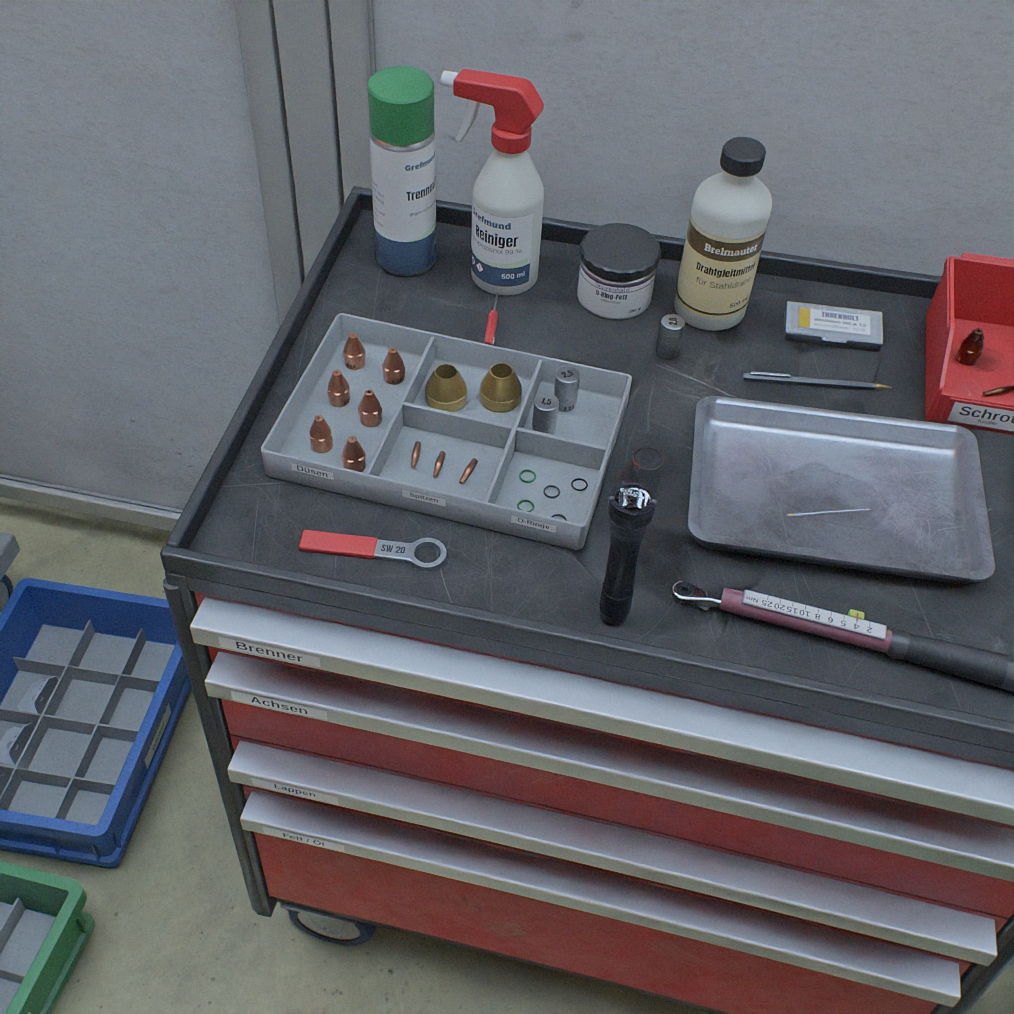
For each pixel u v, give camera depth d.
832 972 1.232
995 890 1.108
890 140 1.312
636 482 0.929
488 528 1.078
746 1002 1.422
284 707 1.105
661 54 1.299
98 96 1.510
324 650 1.028
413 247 1.281
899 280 1.294
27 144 1.592
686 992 1.444
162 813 1.848
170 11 1.401
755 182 1.163
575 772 1.069
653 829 1.180
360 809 1.222
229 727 1.232
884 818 1.033
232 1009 1.667
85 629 1.998
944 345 1.164
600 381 1.180
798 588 1.045
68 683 1.966
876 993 1.321
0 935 1.680
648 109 1.348
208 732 1.235
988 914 1.146
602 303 1.257
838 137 1.322
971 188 1.331
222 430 1.921
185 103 1.486
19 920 1.724
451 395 1.156
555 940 1.428
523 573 1.049
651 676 0.991
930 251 1.398
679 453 1.147
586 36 1.304
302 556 1.056
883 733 0.972
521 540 1.073
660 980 1.438
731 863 1.173
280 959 1.710
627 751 1.067
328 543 1.059
